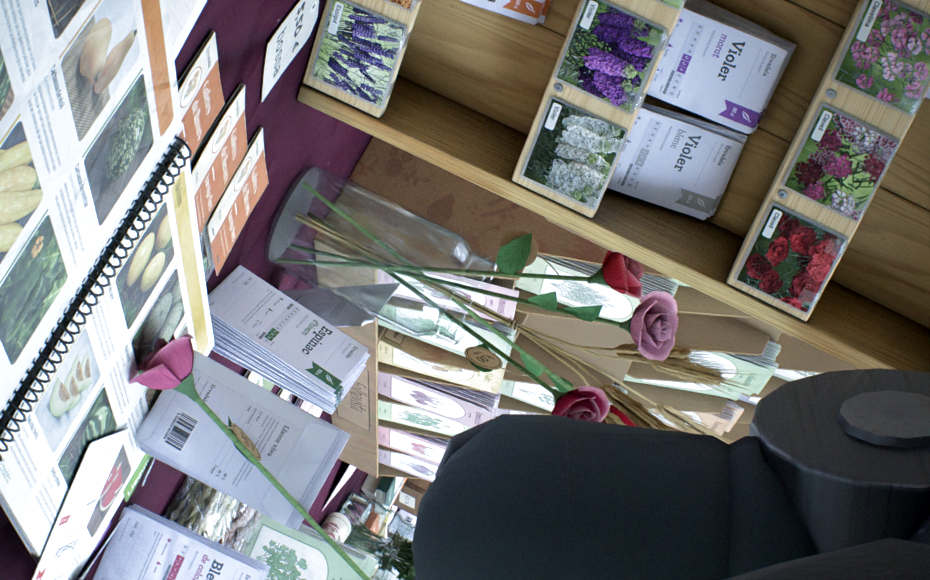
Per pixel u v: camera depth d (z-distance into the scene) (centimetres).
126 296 95.2
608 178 115.7
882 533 9.0
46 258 80.6
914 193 114.9
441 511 9.6
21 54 67.0
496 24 119.6
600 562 9.2
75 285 86.4
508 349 161.7
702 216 120.9
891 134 106.6
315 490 109.0
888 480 8.9
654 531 9.2
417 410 190.3
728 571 9.2
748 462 9.4
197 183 106.0
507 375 178.6
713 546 9.2
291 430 109.6
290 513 108.2
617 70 111.0
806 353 181.1
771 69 111.7
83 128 77.5
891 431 9.4
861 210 110.0
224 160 110.0
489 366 125.9
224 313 122.1
